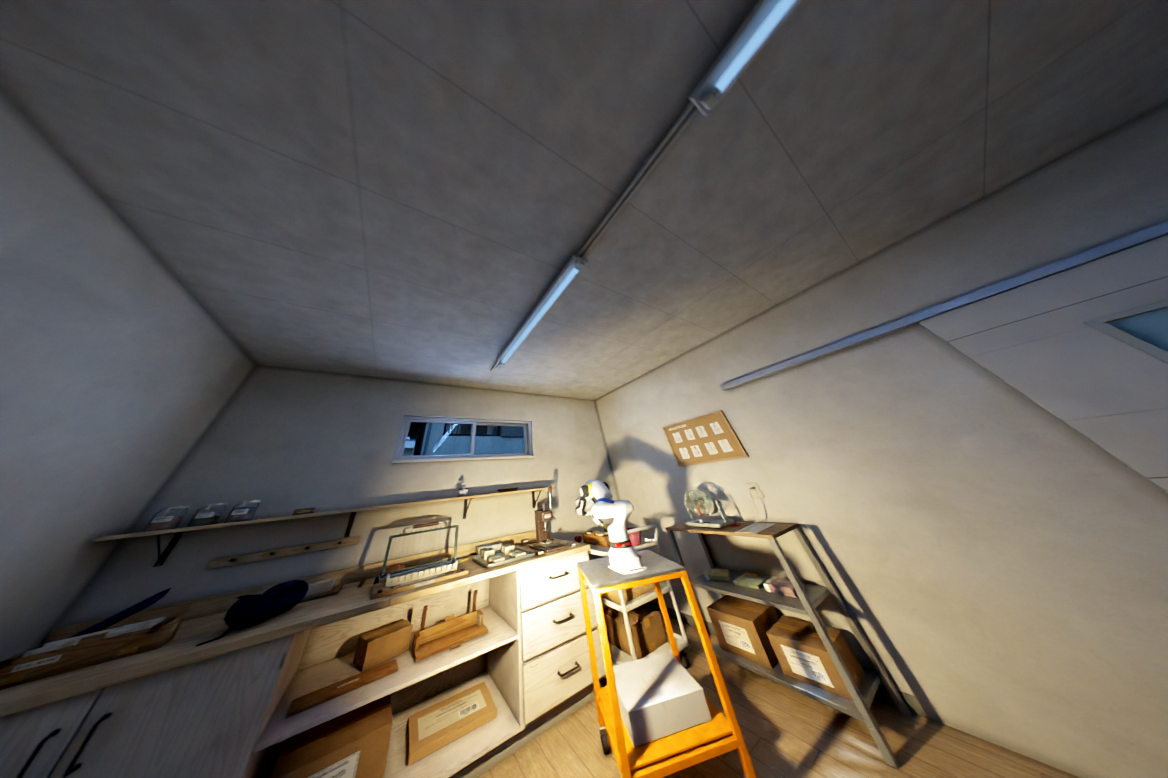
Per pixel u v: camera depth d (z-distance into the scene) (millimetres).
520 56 674
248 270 1160
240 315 1405
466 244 1156
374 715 1092
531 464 2486
